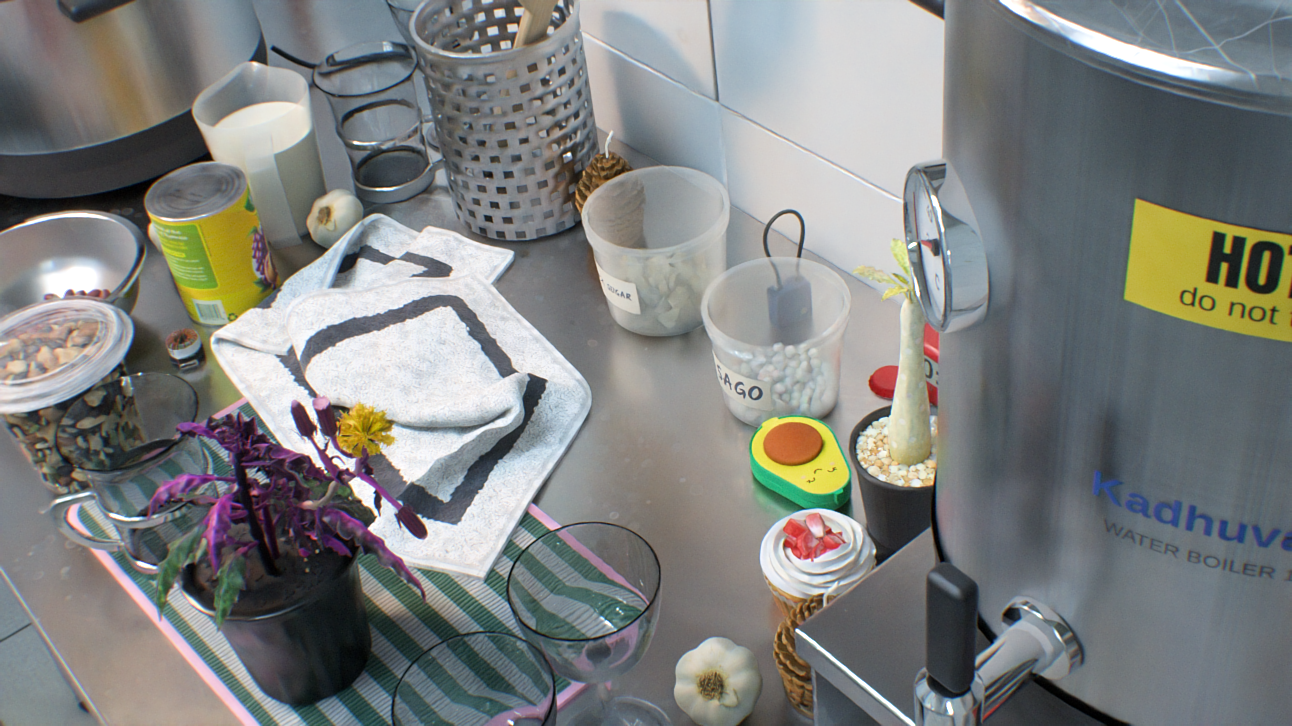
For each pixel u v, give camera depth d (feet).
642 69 4.097
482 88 3.705
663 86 4.055
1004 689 1.754
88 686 3.034
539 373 3.584
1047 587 1.769
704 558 3.111
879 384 3.421
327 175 4.364
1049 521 1.704
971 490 1.844
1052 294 1.517
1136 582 1.657
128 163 4.302
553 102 3.780
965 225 1.601
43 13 3.979
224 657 3.038
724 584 3.054
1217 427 1.470
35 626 3.216
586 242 3.981
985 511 1.823
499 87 3.701
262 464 2.595
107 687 3.027
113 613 3.175
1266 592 1.583
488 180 3.887
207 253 3.732
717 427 3.399
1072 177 1.415
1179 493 1.545
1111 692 1.791
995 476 1.763
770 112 3.727
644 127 4.237
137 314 3.958
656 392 3.510
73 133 4.202
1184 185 1.329
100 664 3.074
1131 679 1.756
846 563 2.846
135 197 4.387
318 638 2.800
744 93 3.775
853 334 3.588
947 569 1.608
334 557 2.797
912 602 2.446
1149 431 1.519
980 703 1.701
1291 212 1.293
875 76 3.348
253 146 3.897
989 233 1.578
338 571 2.739
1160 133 1.315
